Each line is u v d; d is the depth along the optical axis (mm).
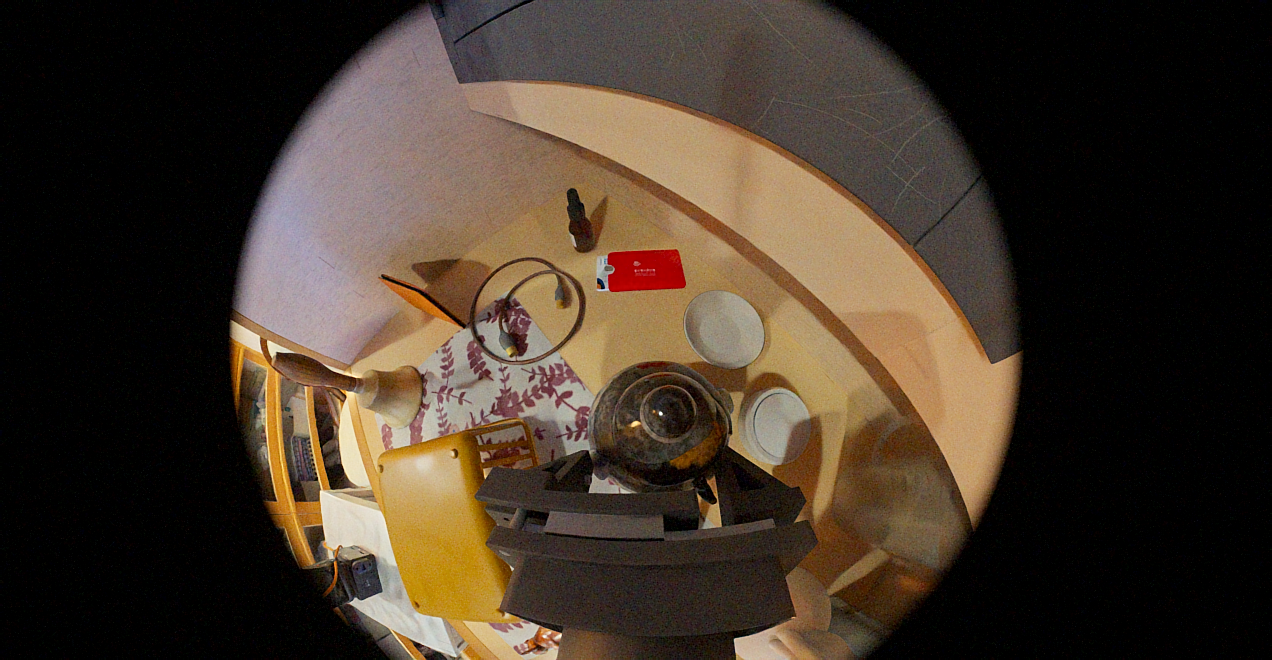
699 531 61
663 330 246
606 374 230
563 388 225
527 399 221
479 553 102
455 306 266
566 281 273
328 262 150
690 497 66
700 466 92
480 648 113
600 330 248
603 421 131
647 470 95
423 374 232
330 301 174
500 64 79
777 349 235
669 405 86
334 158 94
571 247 294
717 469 111
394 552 94
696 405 98
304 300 141
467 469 124
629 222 310
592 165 309
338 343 209
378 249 196
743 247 219
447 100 141
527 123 119
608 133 83
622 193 309
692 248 282
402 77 91
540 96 90
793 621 78
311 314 156
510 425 187
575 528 63
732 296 239
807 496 176
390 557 242
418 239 231
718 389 151
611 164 278
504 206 293
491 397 222
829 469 183
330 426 906
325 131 69
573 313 256
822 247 53
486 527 112
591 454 136
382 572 223
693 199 79
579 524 64
